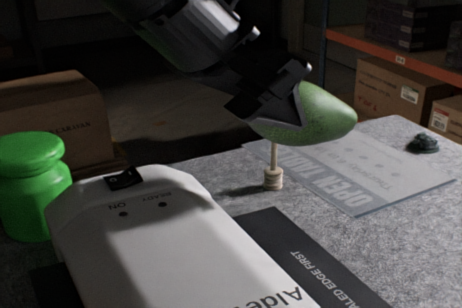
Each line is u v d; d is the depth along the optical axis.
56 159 0.490
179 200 0.442
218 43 0.358
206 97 3.158
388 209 0.563
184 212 0.426
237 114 0.357
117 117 2.909
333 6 3.532
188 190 0.467
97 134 2.081
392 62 2.454
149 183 0.465
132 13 0.329
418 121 2.253
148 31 0.343
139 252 0.379
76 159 2.088
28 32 3.809
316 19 3.746
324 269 0.429
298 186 0.610
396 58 2.185
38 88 2.059
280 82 0.326
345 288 0.408
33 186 0.486
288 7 3.833
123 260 0.372
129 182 0.457
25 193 0.484
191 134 2.693
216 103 3.068
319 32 3.760
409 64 2.129
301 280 0.418
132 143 2.610
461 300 0.433
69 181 0.519
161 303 0.331
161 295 0.338
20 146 0.492
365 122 0.770
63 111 1.963
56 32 3.900
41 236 0.513
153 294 0.339
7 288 0.456
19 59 3.267
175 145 2.582
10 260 0.492
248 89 0.354
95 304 0.354
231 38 0.363
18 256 0.497
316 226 0.538
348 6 3.396
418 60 2.085
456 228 0.528
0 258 0.494
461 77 1.909
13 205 0.490
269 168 0.599
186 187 0.473
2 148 0.488
